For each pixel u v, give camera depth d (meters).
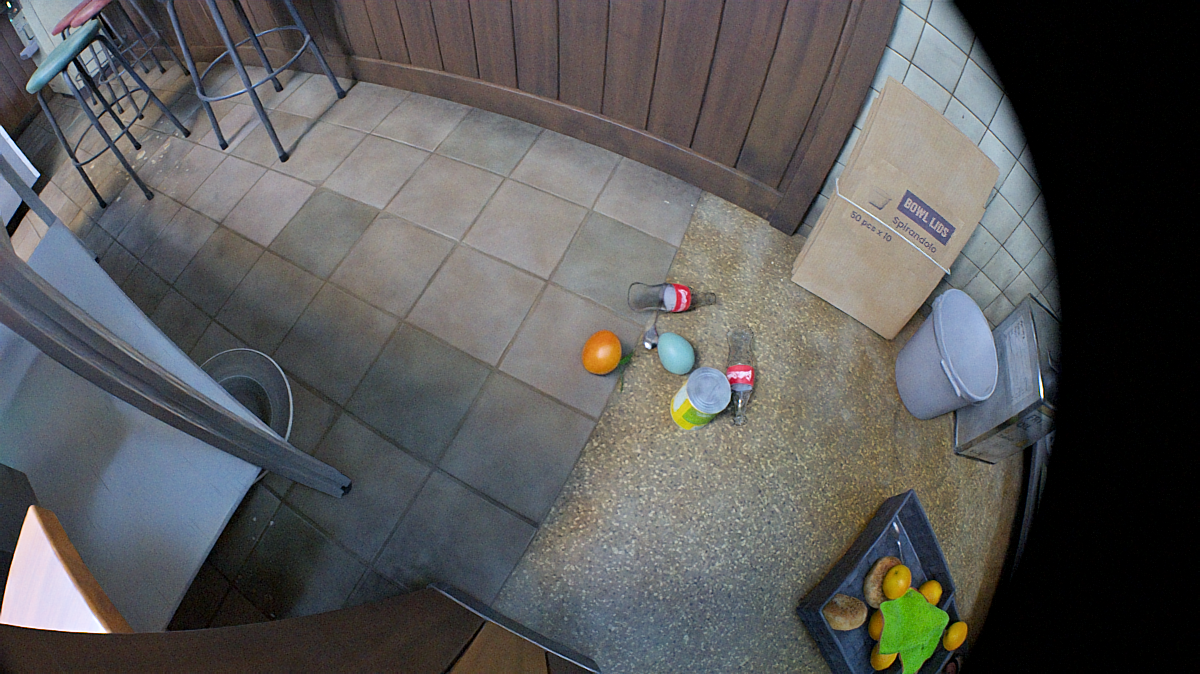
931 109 0.413
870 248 0.677
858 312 0.785
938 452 0.653
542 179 1.033
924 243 0.578
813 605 0.560
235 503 0.573
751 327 0.836
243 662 0.154
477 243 0.978
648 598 0.667
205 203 1.148
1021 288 0.467
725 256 0.906
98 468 0.610
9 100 1.697
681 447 0.764
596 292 0.903
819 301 0.839
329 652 0.222
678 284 0.840
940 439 0.663
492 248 0.969
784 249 0.898
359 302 0.951
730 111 0.777
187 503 0.576
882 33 0.404
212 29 1.352
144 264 1.095
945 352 0.546
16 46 1.487
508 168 1.057
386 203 1.053
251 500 0.803
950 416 0.676
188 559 0.541
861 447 0.703
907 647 0.439
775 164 0.809
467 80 1.087
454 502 0.772
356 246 1.010
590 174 1.027
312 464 0.643
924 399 0.640
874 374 0.756
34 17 1.107
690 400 0.694
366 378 0.881
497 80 1.054
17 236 1.346
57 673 0.063
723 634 0.617
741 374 0.752
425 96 1.208
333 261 1.001
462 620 0.506
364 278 0.973
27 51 1.254
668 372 0.821
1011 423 0.441
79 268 0.815
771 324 0.833
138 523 0.567
